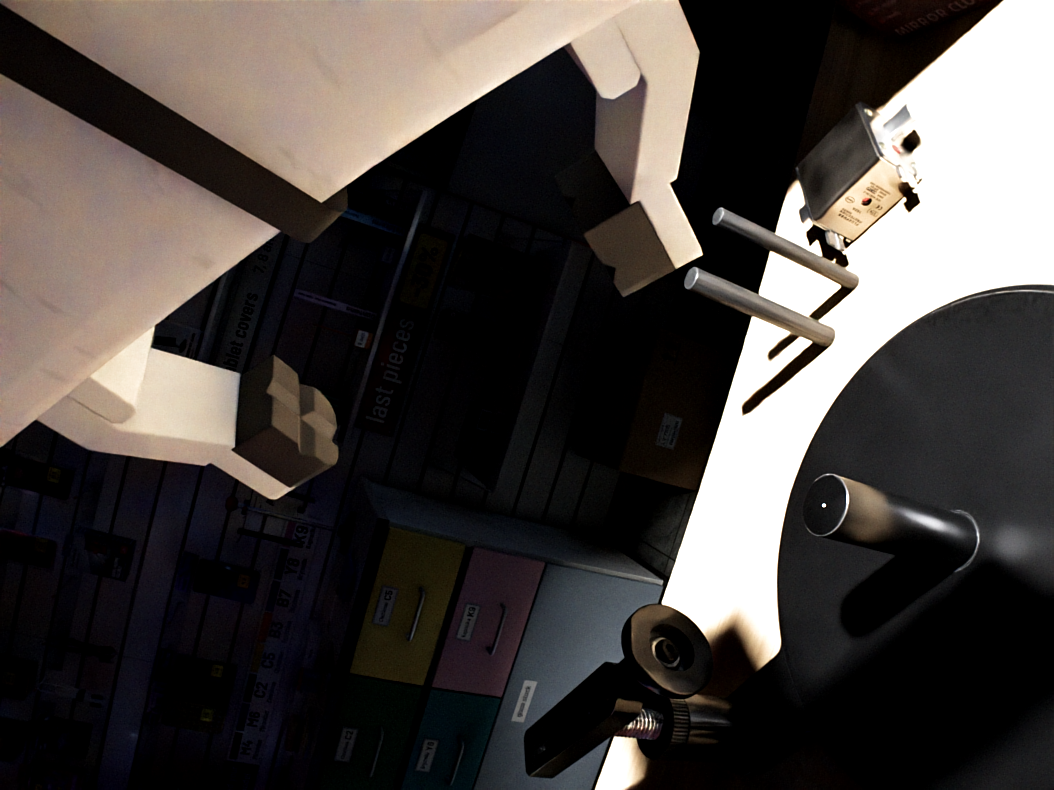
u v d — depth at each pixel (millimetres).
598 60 84
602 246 107
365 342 1793
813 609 296
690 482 2025
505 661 1762
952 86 315
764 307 335
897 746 236
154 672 1905
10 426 93
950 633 232
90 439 107
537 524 2202
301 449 124
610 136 105
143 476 1839
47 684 1679
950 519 231
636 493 2341
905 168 315
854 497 212
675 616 262
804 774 285
